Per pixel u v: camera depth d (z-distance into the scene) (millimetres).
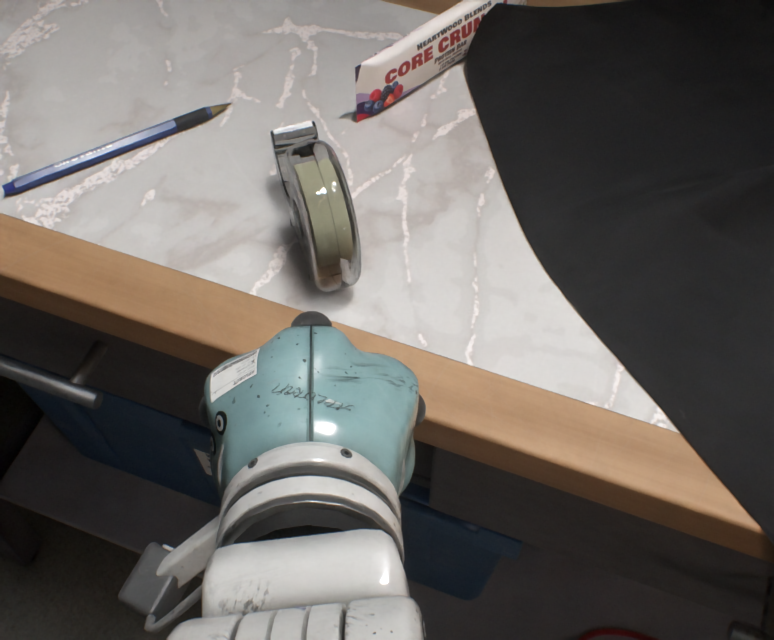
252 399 324
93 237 552
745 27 642
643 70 619
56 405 1081
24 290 546
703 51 630
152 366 640
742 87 610
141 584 366
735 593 582
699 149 581
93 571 1370
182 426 928
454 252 543
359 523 291
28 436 1278
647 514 479
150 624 355
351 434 317
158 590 364
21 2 668
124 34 649
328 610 252
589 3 661
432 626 1115
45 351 690
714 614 1119
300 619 248
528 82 615
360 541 282
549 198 561
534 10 642
